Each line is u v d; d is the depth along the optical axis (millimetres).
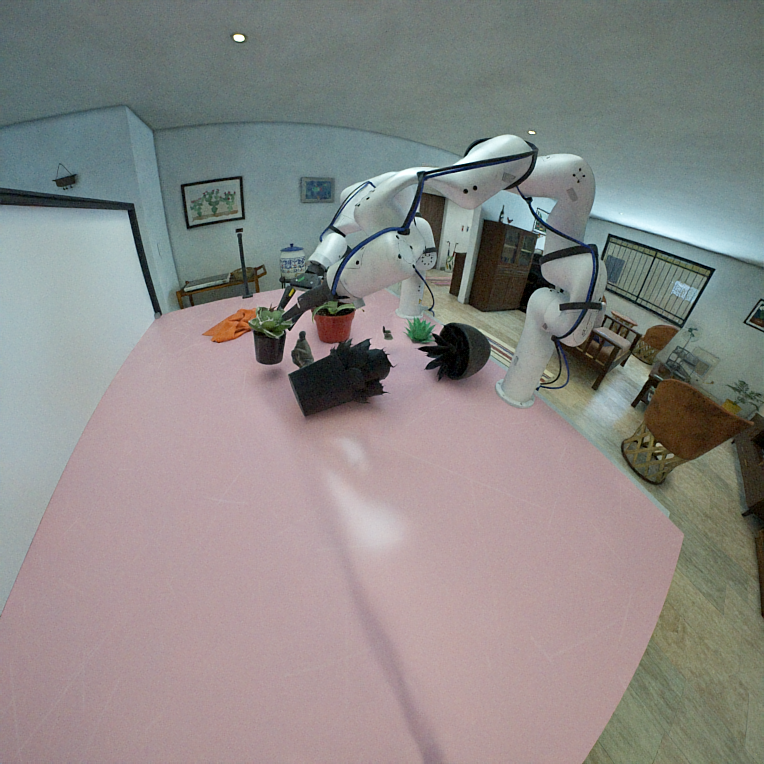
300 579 286
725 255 1647
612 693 125
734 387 1714
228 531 327
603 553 285
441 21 460
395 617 251
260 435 496
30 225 249
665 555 249
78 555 216
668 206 1402
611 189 1756
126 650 149
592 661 162
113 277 627
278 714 141
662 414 1120
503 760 100
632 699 359
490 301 3667
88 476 333
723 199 782
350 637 227
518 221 3433
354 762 109
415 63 759
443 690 170
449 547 334
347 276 354
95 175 861
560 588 256
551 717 124
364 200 315
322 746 119
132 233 746
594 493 388
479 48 570
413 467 458
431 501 401
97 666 122
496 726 129
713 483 1112
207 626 207
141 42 375
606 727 318
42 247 292
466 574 297
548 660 178
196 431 484
